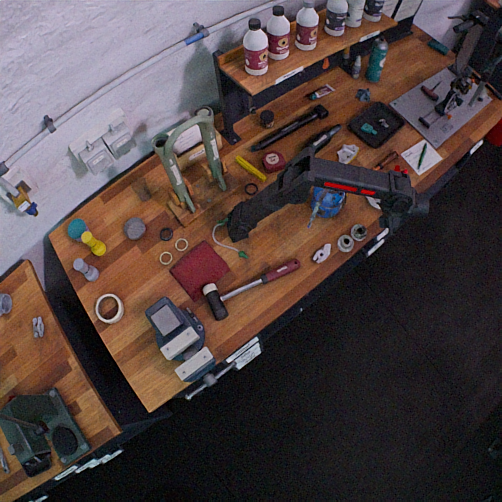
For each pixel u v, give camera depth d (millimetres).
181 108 1276
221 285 1136
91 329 1527
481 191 2152
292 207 1215
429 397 1745
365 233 1161
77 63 721
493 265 1976
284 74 946
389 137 1274
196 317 1091
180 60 1036
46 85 706
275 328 1607
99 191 1373
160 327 999
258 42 897
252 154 1291
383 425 1714
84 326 1462
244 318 1099
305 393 1797
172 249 1181
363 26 1027
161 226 1210
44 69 652
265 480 1644
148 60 858
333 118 1338
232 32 1061
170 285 1141
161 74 1041
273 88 1239
